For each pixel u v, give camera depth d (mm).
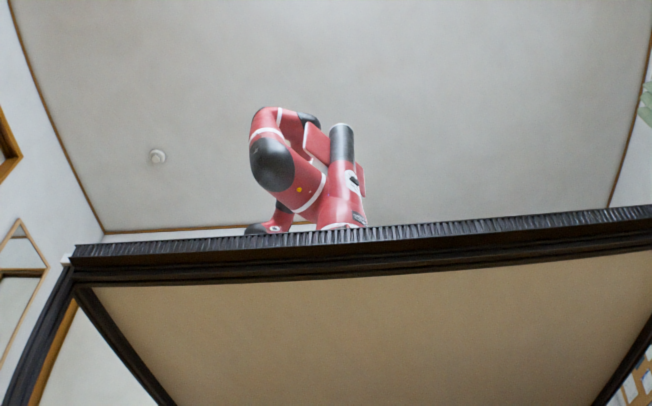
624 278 951
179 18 2156
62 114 2511
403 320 1047
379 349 1129
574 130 2501
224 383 1275
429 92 2398
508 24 2127
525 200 2854
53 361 2333
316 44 2246
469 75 2323
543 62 2245
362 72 2338
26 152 2290
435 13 2117
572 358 1175
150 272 920
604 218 829
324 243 873
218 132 2592
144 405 2105
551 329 1076
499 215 2941
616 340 1124
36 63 2286
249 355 1165
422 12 2118
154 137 2618
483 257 854
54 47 2229
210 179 2811
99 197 2928
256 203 2927
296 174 1175
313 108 2483
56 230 2556
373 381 1238
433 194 2844
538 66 2262
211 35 2218
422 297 992
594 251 847
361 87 2394
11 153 2212
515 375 1225
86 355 2366
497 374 1218
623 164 2605
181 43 2244
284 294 995
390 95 2419
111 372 2270
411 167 2717
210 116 2525
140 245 935
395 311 1025
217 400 1353
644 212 824
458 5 2083
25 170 2279
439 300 998
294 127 1542
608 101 2361
